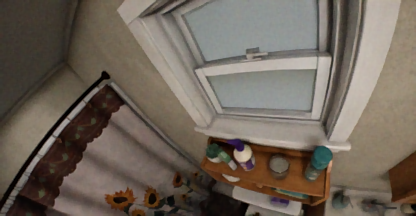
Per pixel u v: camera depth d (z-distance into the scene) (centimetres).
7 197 22.5
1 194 38.8
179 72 45.7
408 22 9.5
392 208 38.0
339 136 33.2
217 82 50.6
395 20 10.3
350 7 15.7
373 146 30.5
